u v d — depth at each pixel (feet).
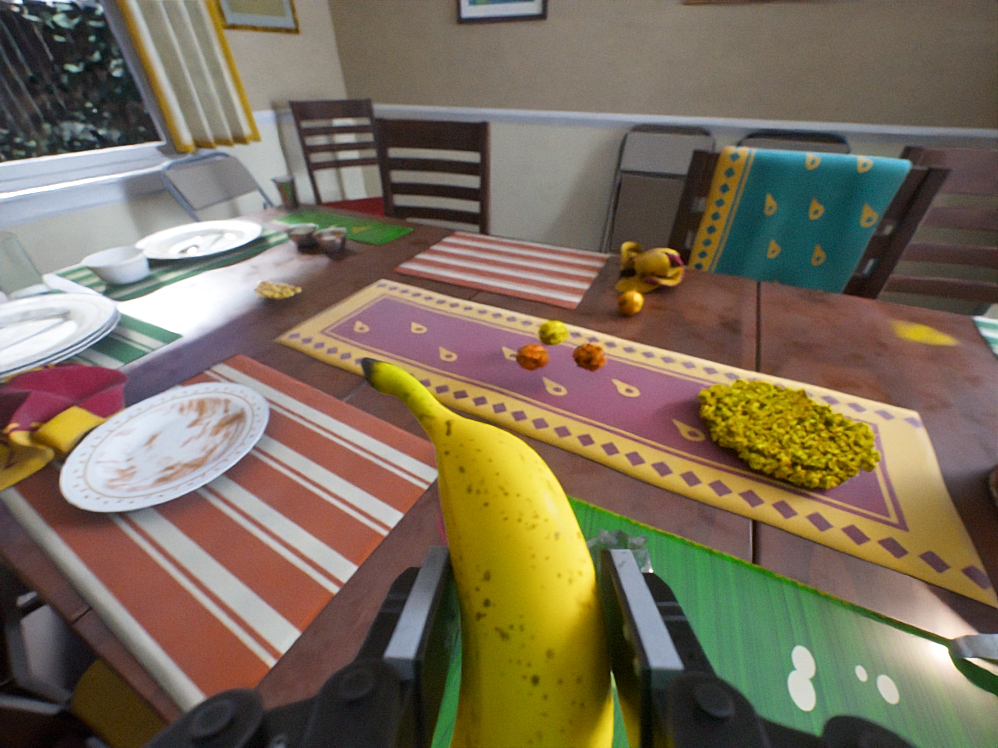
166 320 2.364
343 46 8.108
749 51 5.528
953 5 4.582
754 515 1.327
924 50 4.848
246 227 3.485
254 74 6.981
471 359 2.035
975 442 1.584
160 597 1.128
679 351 2.092
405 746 0.210
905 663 0.998
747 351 2.090
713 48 5.674
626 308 2.326
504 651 0.260
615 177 6.882
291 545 1.249
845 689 0.959
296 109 7.161
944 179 2.395
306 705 0.211
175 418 1.676
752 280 2.772
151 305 2.513
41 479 1.452
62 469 1.487
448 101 7.757
